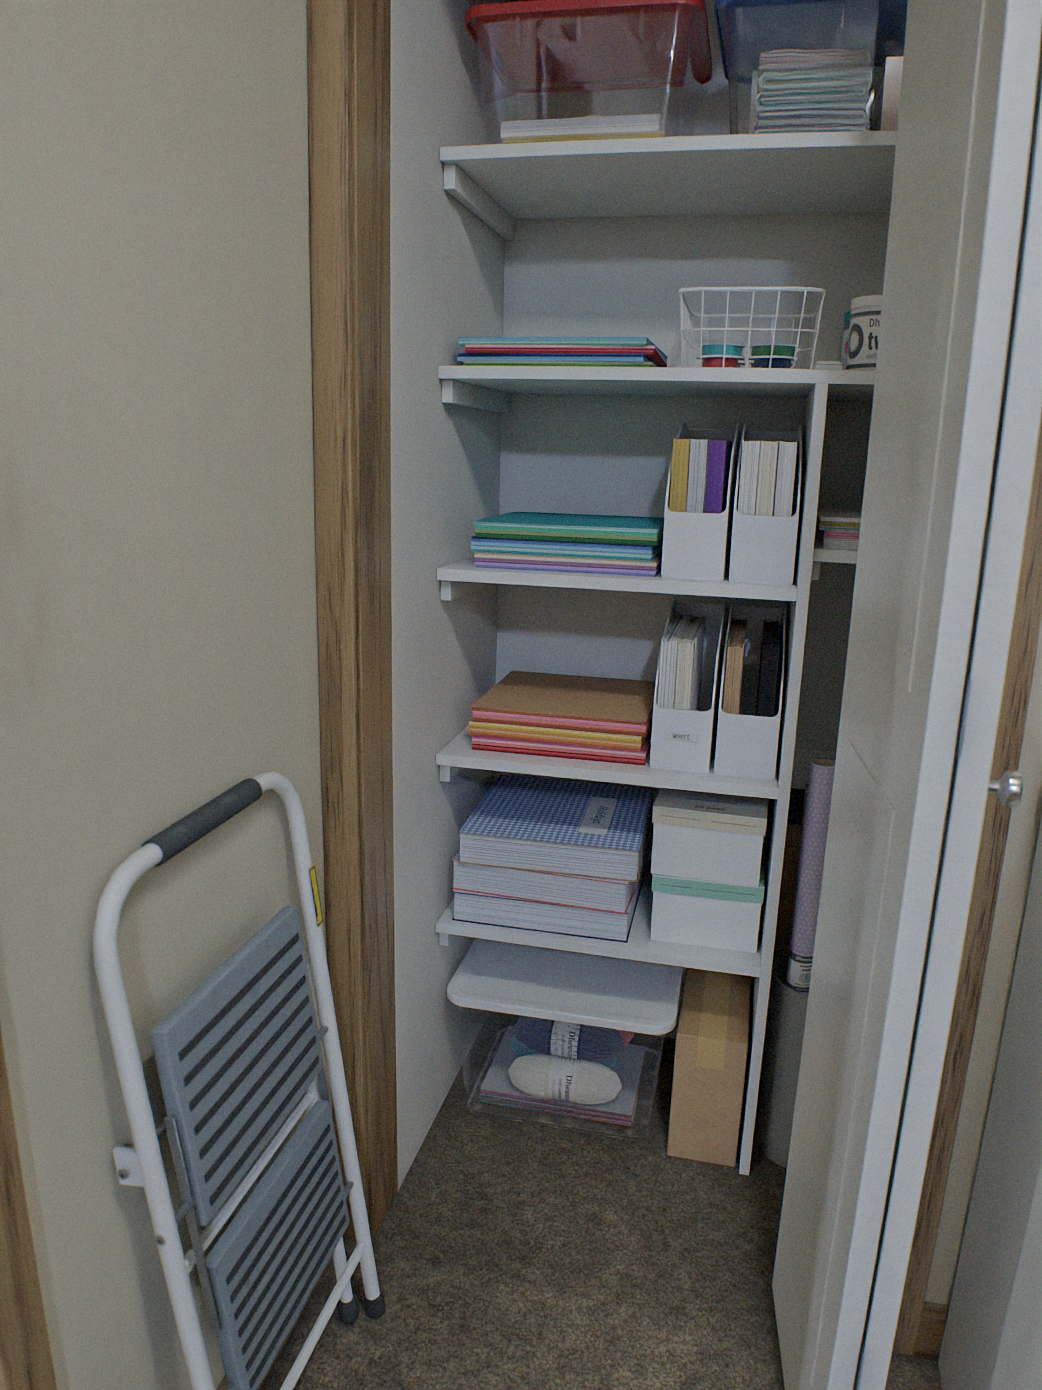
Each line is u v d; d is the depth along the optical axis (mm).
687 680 1606
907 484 968
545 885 1721
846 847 1159
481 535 1628
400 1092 1651
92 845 895
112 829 923
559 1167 1749
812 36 1471
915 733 901
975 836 880
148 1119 924
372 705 1387
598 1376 1338
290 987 1205
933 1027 932
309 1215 1223
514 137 1500
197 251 975
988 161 762
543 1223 1617
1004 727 1142
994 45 754
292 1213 1184
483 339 1552
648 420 1858
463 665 1811
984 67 778
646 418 1858
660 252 1782
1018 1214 1087
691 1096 1743
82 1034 900
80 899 884
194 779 1058
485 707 1699
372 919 1456
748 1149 1724
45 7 738
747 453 1501
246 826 1180
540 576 1570
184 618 1014
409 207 1360
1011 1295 1077
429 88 1392
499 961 1930
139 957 982
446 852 1803
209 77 964
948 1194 1314
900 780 944
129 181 861
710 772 1628
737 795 1727
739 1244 1579
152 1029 964
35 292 764
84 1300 927
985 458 807
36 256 760
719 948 1698
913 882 904
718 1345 1391
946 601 839
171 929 1036
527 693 1805
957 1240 1327
